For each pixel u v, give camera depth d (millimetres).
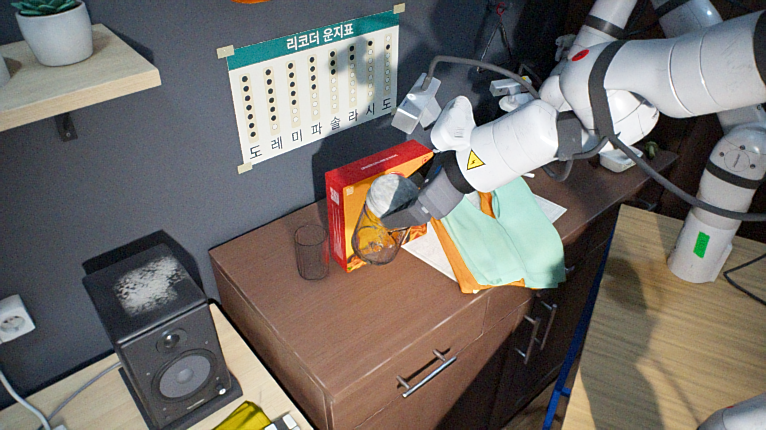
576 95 502
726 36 384
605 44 498
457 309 1009
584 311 1477
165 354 822
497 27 1361
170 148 977
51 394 980
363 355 922
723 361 905
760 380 873
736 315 990
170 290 844
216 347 890
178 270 880
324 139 1217
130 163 939
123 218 982
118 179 939
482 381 1353
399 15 1181
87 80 623
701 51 400
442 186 630
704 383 869
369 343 943
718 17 874
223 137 1040
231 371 1033
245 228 1192
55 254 927
